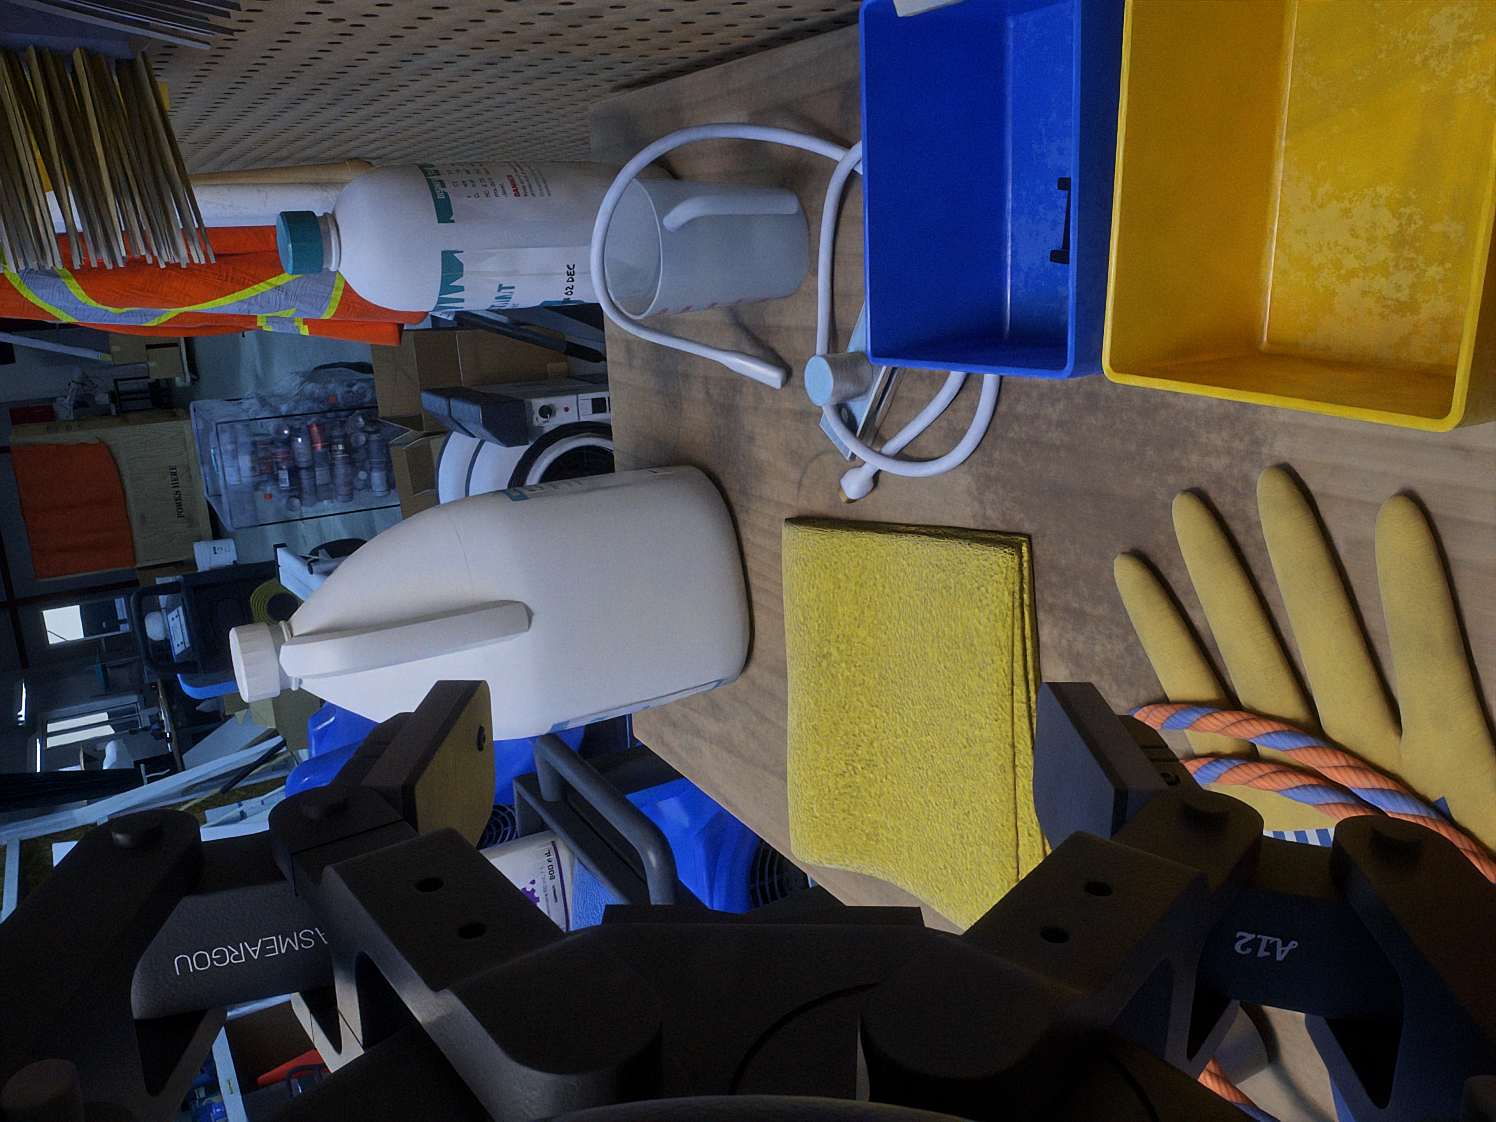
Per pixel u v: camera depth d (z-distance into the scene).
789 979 0.100
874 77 0.432
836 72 0.564
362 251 0.628
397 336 2.191
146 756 12.739
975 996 0.084
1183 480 0.426
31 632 15.673
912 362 0.433
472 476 2.566
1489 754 0.336
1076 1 0.339
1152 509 0.441
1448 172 0.324
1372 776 0.356
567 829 1.122
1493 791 0.334
